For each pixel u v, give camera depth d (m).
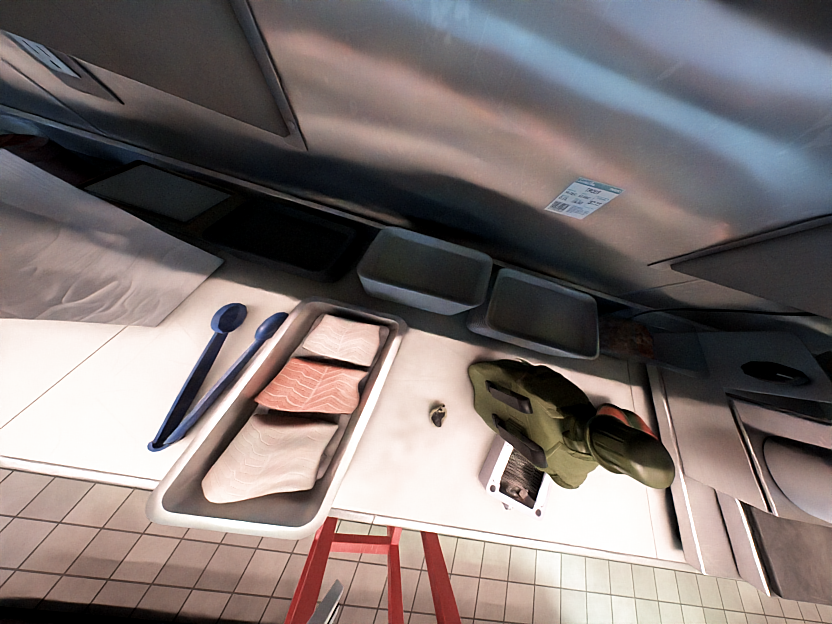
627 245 0.265
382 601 0.741
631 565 0.951
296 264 0.274
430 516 0.240
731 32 0.104
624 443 0.128
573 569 0.898
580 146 0.170
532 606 0.819
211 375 0.254
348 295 0.340
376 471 0.248
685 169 0.167
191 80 0.135
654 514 0.295
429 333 0.342
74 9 0.091
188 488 0.179
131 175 0.291
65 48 0.093
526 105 0.152
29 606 0.593
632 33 0.111
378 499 0.237
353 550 0.650
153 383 0.239
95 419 0.216
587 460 0.155
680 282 0.312
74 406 0.217
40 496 0.679
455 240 0.353
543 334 0.311
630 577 0.930
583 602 0.858
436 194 0.260
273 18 0.140
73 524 0.670
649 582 0.937
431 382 0.308
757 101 0.124
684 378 0.347
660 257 0.272
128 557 0.665
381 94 0.168
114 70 0.107
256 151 0.264
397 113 0.179
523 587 0.838
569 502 0.278
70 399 0.218
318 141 0.227
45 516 0.665
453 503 0.250
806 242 0.183
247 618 0.663
